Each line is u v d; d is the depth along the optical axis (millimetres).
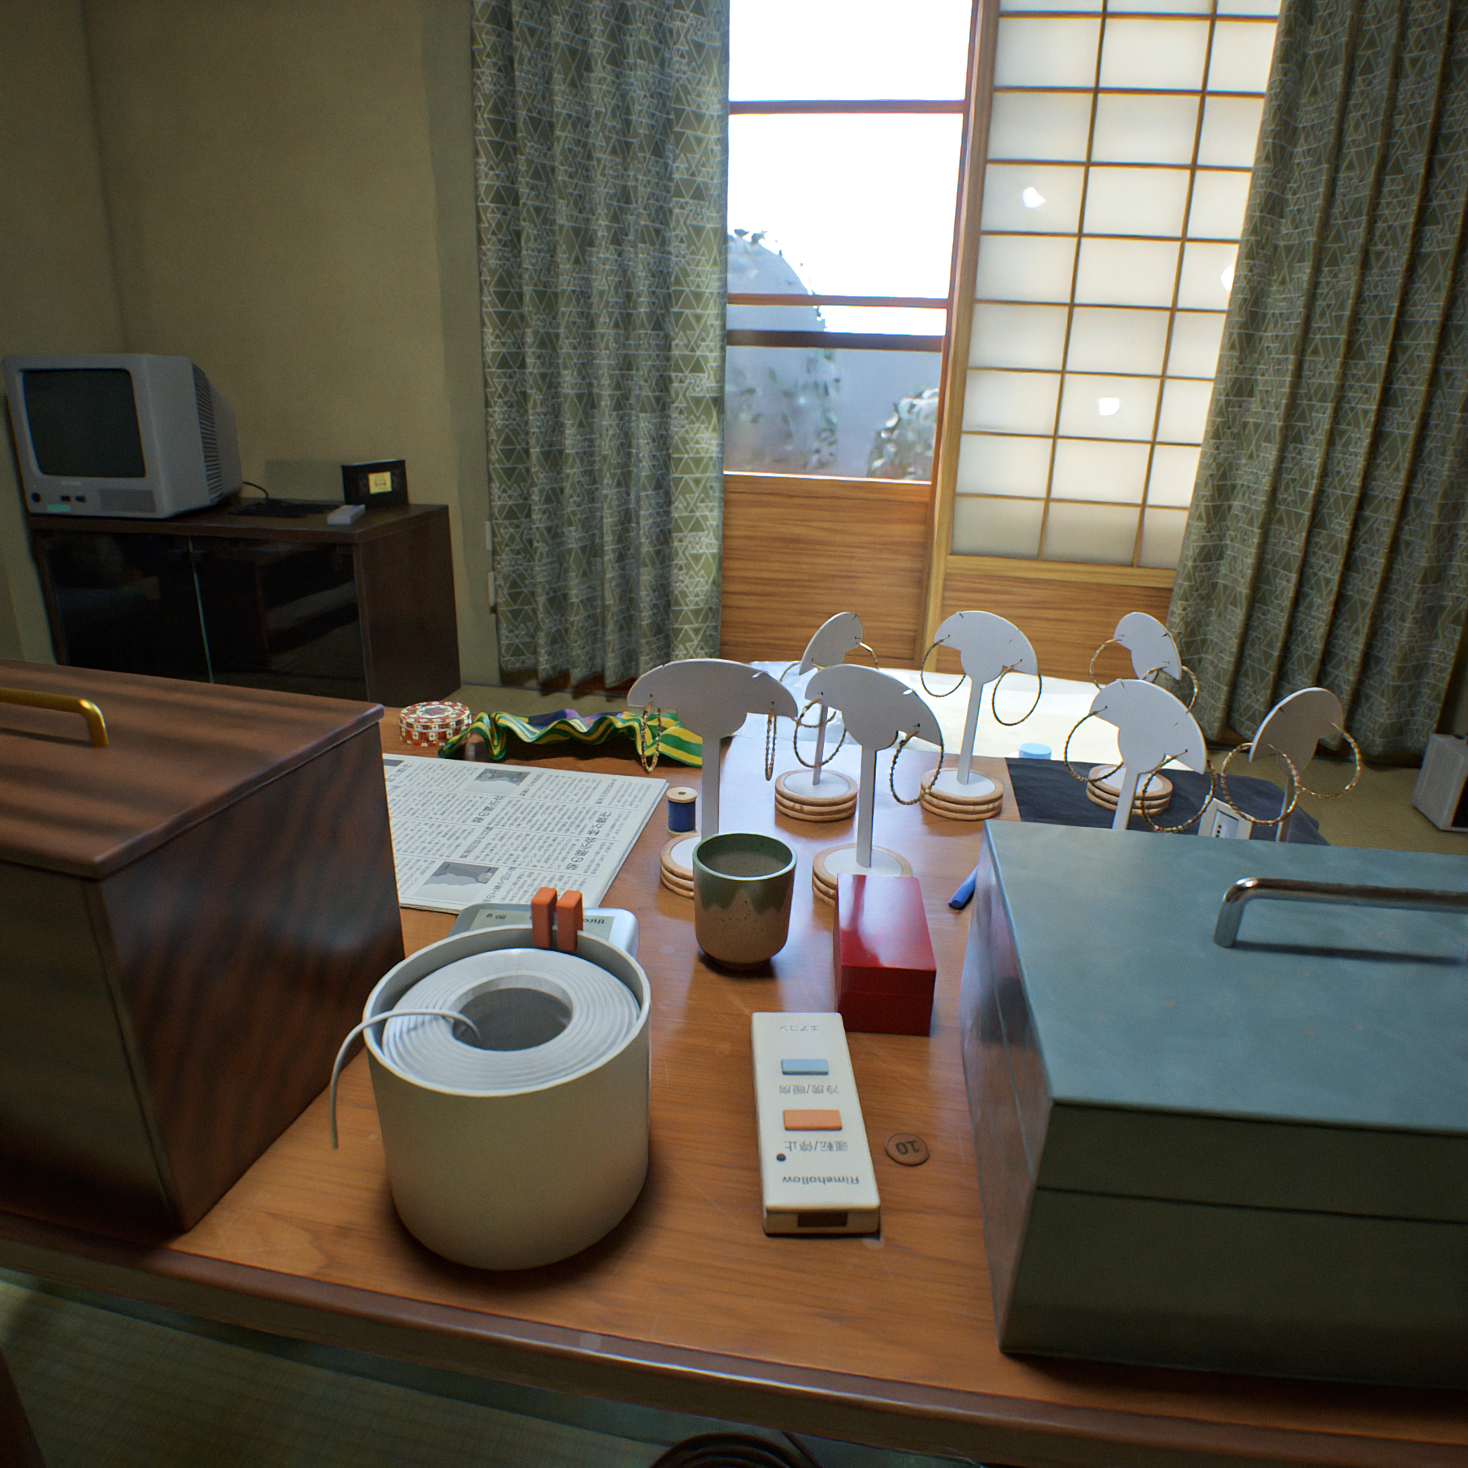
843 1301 435
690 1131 534
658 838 869
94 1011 413
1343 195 1825
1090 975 434
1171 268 2006
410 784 953
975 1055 547
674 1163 511
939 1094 567
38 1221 454
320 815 524
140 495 2040
